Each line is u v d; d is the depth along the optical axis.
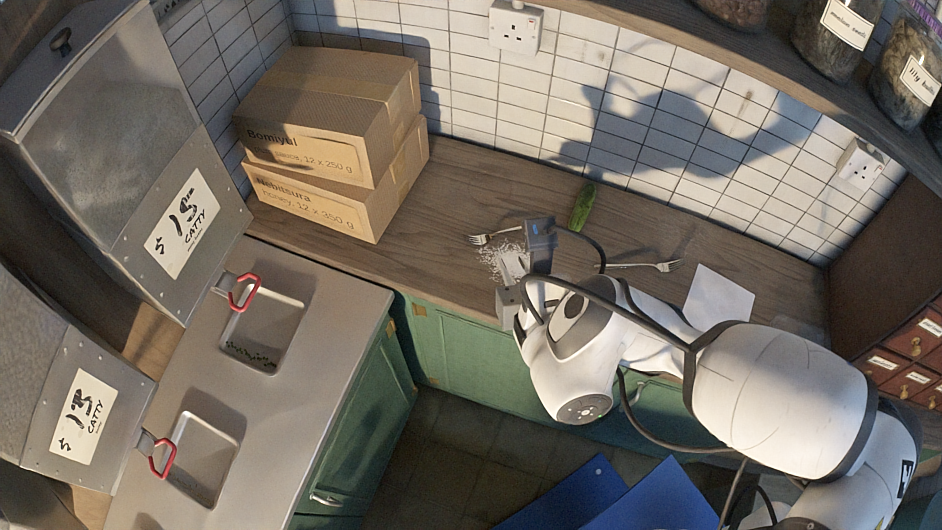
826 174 0.704
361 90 0.771
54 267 0.485
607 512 0.822
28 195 0.405
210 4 0.663
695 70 0.689
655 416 1.027
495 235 0.923
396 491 1.427
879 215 0.665
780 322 0.825
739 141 0.762
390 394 1.143
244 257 0.938
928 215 0.476
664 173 0.918
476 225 0.944
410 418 1.555
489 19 0.737
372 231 0.888
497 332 0.928
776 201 0.828
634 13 0.429
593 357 0.529
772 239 0.918
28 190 0.403
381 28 0.870
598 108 0.854
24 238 0.414
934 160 0.356
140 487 0.680
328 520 0.947
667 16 0.432
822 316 0.825
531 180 1.000
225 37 0.742
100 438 0.430
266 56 0.885
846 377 0.246
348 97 0.764
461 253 0.914
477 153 1.038
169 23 0.591
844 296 0.762
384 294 0.895
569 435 1.515
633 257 0.906
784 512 0.470
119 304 0.648
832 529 0.204
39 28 0.319
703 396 0.352
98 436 0.426
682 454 1.240
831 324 0.790
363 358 0.846
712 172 0.856
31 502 0.333
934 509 0.643
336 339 0.850
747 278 0.878
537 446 1.500
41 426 0.324
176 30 0.616
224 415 0.771
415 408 1.572
